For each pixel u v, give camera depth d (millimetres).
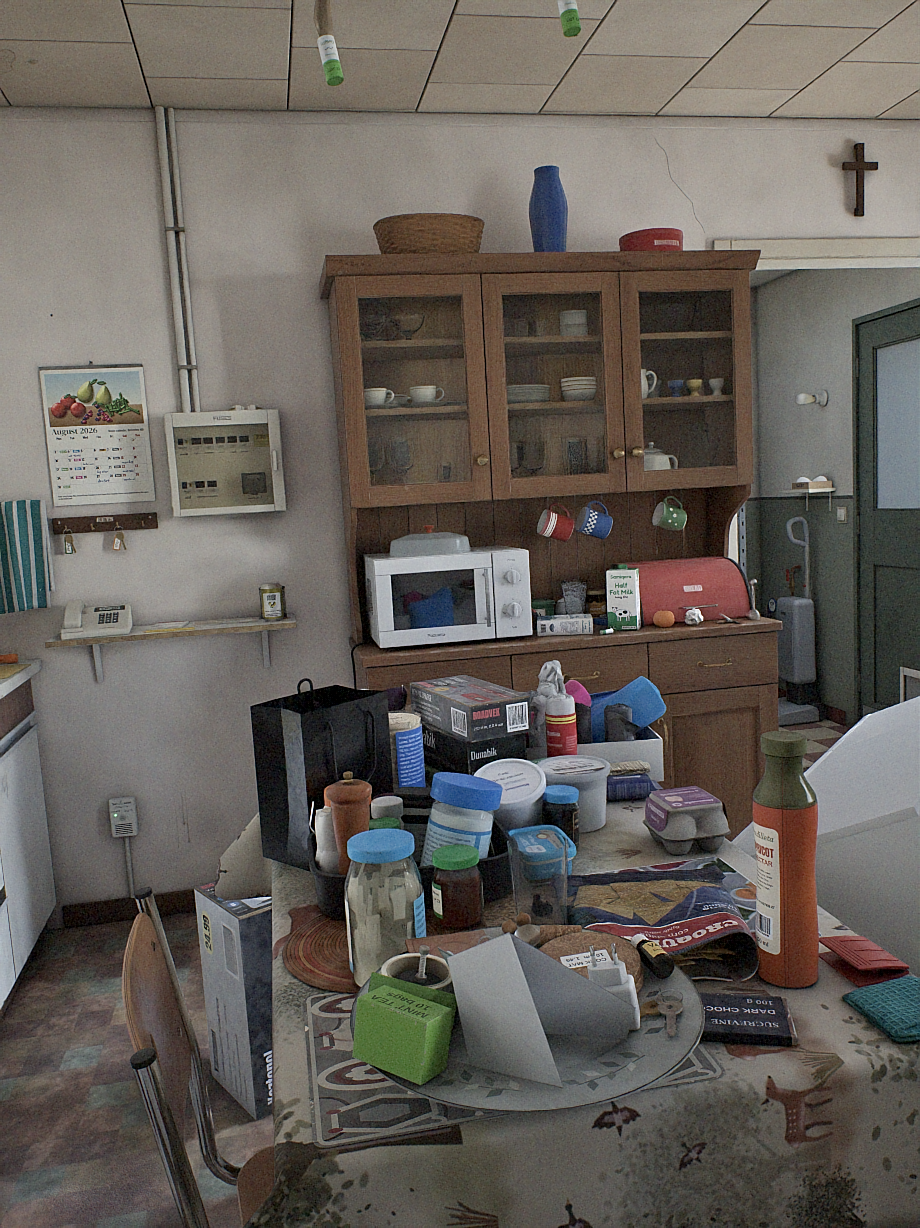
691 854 1382
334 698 1571
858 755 1963
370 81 2793
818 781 1877
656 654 2910
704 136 3220
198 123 2924
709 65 2817
